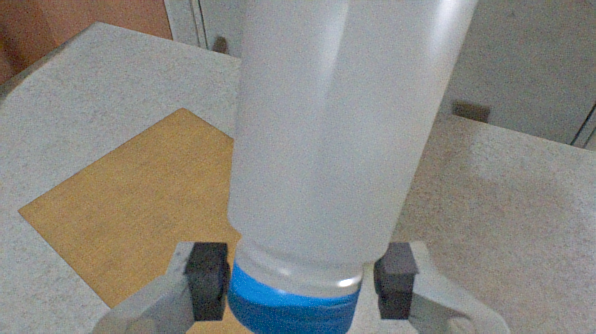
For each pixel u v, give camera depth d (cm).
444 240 42.9
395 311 13.0
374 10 9.3
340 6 9.3
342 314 12.0
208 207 44.8
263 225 10.9
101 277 39.4
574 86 85.5
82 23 131.1
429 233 43.4
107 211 44.3
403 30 9.5
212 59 63.3
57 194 45.8
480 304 11.2
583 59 81.5
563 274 40.5
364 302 38.5
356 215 10.6
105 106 56.0
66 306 38.0
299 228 10.6
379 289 13.4
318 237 10.6
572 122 90.6
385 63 9.6
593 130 89.3
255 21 10.6
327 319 11.8
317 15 9.5
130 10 119.3
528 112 93.1
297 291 11.3
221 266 12.9
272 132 10.4
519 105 92.8
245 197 11.2
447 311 11.5
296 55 9.8
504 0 80.1
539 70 86.1
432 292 11.8
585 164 49.9
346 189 10.3
